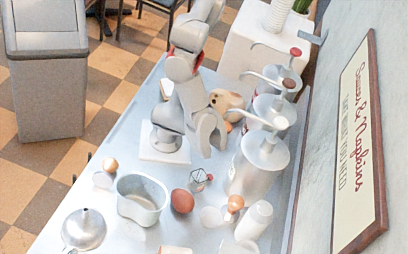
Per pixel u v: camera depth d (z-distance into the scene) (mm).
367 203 615
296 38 1568
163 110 1121
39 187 1998
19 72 1784
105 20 3049
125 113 1274
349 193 698
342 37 1292
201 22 807
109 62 2789
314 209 896
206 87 1468
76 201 1020
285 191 1153
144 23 3230
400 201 553
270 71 1308
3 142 2123
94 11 3074
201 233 1050
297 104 1507
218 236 1057
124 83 2682
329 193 842
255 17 1599
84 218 917
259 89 1323
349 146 790
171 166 1176
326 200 843
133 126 1245
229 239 1059
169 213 1066
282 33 1567
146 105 1323
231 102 1328
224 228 1078
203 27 795
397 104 685
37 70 1812
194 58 832
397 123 657
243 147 1041
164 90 1327
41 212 1911
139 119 1272
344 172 761
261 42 1242
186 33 790
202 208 1104
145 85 1389
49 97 1960
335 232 691
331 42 1431
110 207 1033
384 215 562
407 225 513
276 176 1058
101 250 949
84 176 1076
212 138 977
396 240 524
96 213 973
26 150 2126
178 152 1204
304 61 1497
